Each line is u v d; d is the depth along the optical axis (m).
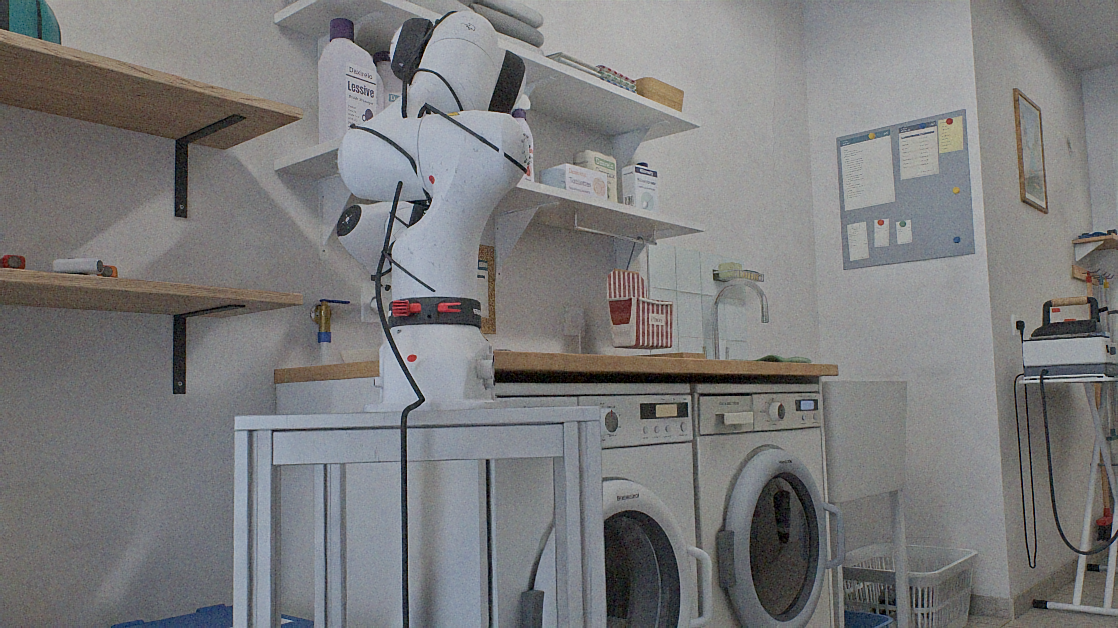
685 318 3.045
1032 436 3.679
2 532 1.485
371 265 1.777
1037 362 3.357
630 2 2.960
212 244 1.800
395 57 1.417
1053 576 3.710
